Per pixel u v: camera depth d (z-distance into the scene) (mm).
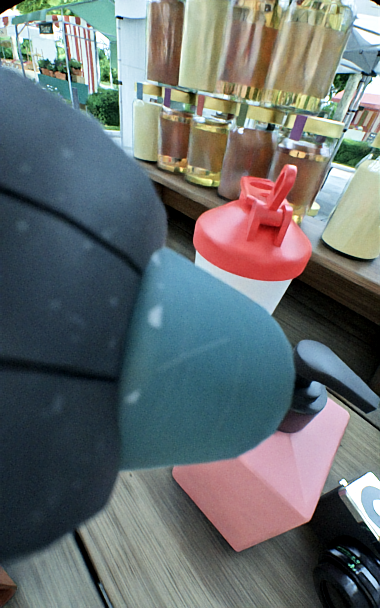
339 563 164
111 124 6752
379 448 281
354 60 3742
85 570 178
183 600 174
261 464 130
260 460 131
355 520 175
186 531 201
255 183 217
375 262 305
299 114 281
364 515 169
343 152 8966
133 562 184
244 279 189
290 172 142
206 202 390
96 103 6325
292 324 423
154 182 594
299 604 182
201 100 362
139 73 4565
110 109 6525
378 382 305
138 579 178
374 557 163
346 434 287
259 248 175
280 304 462
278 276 184
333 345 400
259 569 192
